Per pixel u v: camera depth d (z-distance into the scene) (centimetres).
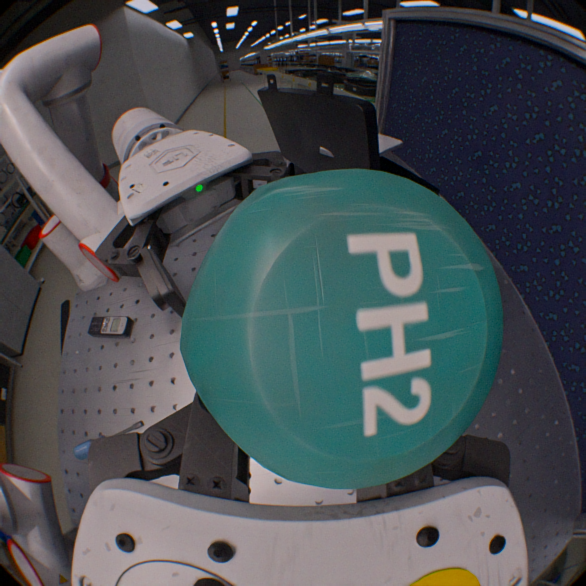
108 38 119.3
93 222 20.4
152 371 37.6
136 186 12.4
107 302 46.8
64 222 18.8
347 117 20.9
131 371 37.4
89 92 183.4
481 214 50.6
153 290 11.0
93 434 29.0
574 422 20.3
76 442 27.0
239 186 19.1
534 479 18.0
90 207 19.7
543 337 35.1
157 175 12.8
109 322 40.9
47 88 11.1
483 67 25.6
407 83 54.9
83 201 18.9
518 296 42.8
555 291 30.8
